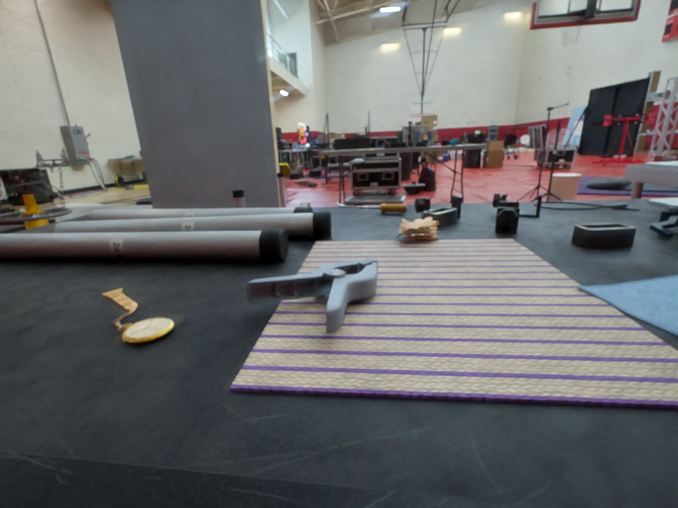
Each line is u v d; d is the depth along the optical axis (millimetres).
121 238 604
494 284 442
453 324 350
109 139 9225
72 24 8108
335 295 346
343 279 393
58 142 7728
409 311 381
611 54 18491
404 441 220
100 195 7459
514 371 276
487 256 549
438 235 697
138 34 2776
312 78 24554
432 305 393
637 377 263
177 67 2823
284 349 320
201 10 2673
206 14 2678
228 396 267
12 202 6339
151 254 599
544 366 280
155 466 204
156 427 240
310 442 222
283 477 199
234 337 351
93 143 8696
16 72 6826
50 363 321
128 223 730
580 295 401
